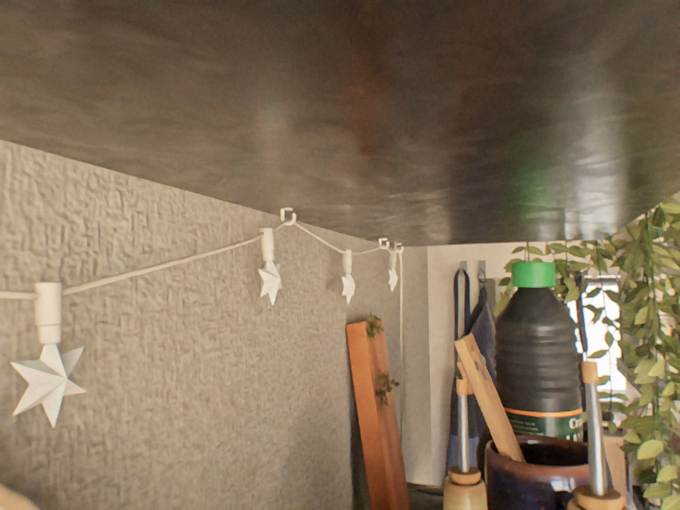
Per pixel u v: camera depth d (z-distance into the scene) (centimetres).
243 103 15.2
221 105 15.4
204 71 13.0
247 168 23.5
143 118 16.5
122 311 24.1
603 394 67.7
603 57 12.4
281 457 38.6
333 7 10.1
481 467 50.6
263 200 32.0
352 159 22.0
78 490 21.5
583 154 21.6
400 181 26.8
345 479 51.3
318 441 45.3
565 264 71.9
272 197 31.0
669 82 14.0
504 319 51.4
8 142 19.1
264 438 36.3
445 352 189.6
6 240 18.9
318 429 45.4
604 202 34.3
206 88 14.1
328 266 48.8
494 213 38.9
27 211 19.7
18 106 15.3
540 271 51.0
